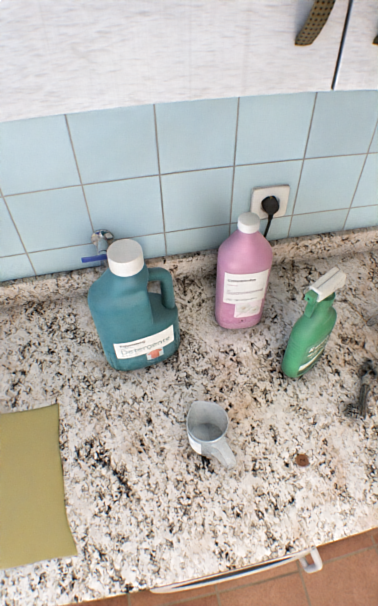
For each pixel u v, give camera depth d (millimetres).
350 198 953
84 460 722
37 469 707
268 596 1301
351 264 1051
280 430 767
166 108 693
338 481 706
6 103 313
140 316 716
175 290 984
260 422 777
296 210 945
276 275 1021
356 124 800
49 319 922
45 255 877
